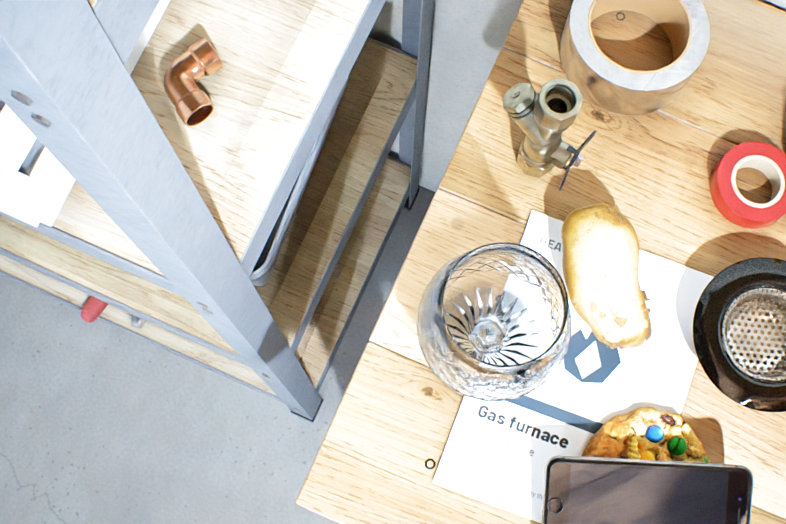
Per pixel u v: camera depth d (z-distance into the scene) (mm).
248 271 764
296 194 1026
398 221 1657
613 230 701
